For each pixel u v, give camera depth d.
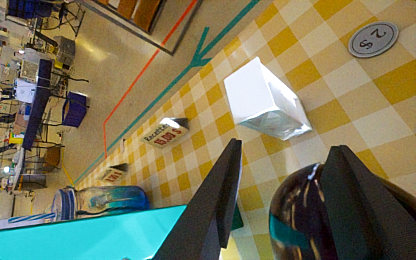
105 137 2.520
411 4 0.137
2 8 15.205
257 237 0.197
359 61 0.155
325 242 0.079
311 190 0.090
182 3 1.605
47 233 0.096
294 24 0.196
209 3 1.362
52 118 6.040
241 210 0.214
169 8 1.745
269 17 0.217
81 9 4.403
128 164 0.422
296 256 0.087
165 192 0.316
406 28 0.138
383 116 0.141
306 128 0.164
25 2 3.695
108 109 2.564
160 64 1.743
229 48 0.254
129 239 0.122
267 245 0.189
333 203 0.051
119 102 2.320
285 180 0.110
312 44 0.181
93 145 2.837
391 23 0.142
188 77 1.434
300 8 0.193
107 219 0.118
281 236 0.096
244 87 0.126
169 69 1.629
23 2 3.679
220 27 1.257
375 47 0.147
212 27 1.311
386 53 0.144
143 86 1.929
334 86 0.165
